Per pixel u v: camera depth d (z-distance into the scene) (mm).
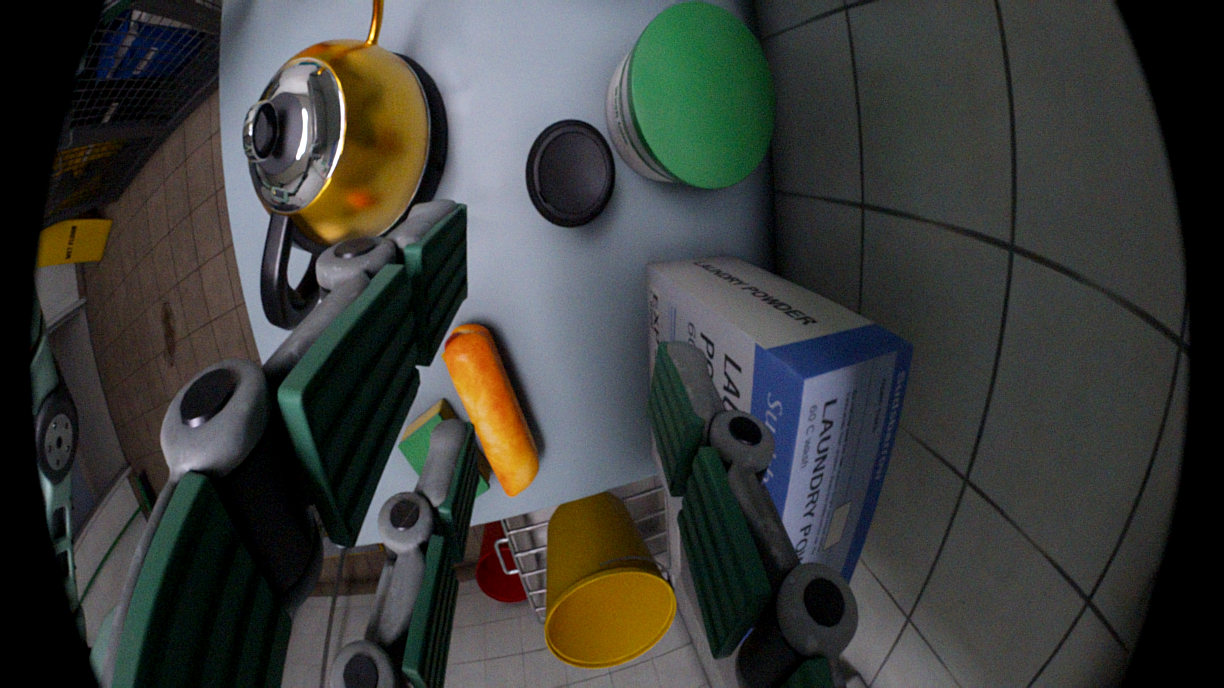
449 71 295
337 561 1391
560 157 248
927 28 155
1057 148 86
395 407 52
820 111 297
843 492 203
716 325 254
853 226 294
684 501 79
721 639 56
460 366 318
